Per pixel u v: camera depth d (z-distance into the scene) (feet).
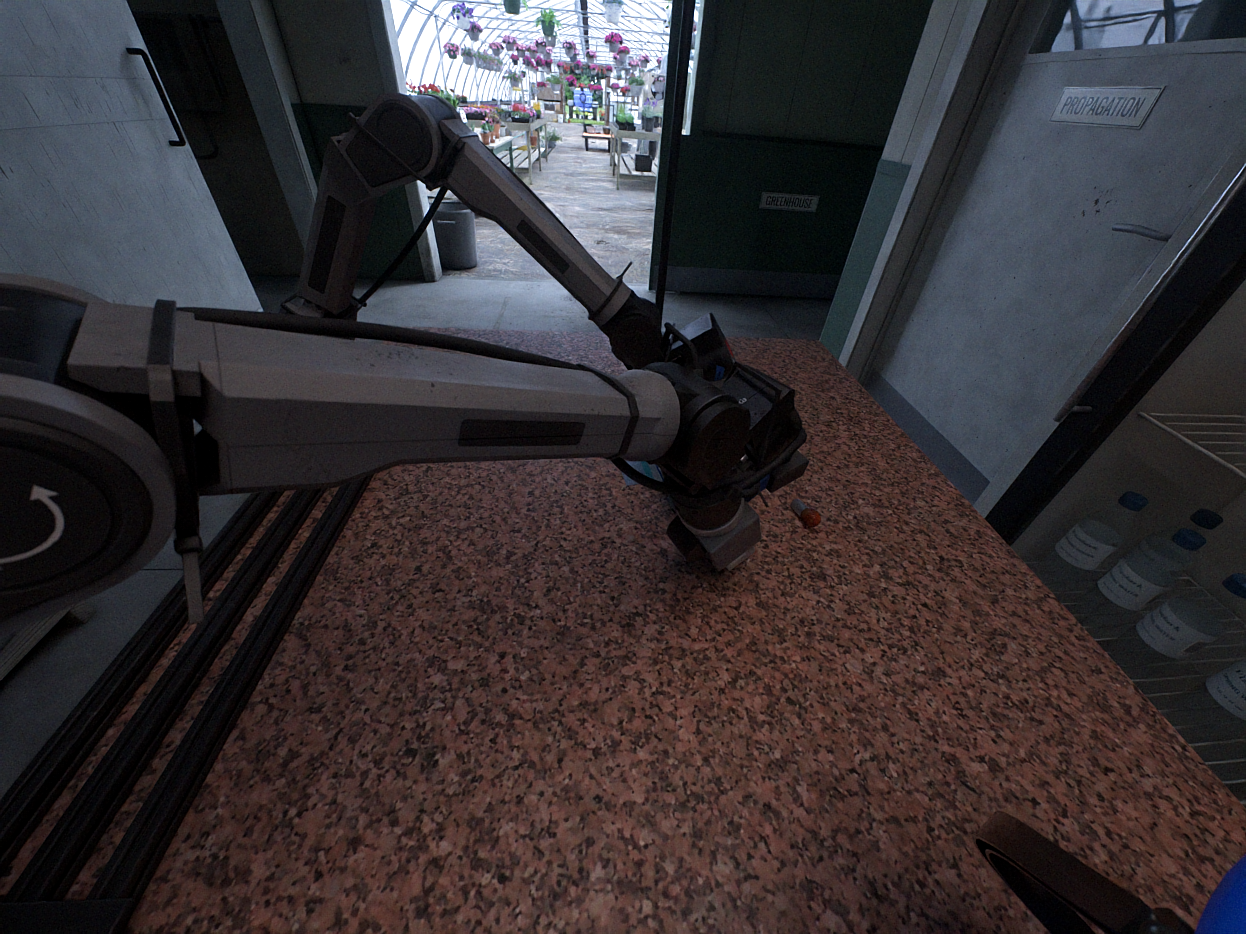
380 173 1.316
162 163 5.685
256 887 0.934
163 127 5.683
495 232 15.349
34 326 0.367
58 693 3.395
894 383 6.550
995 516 2.607
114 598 4.043
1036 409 4.433
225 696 1.159
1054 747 1.256
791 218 10.622
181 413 0.397
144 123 5.430
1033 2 4.388
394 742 1.166
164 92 5.670
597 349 3.059
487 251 13.490
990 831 0.604
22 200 4.229
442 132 1.303
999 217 4.825
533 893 0.960
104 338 0.378
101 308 0.420
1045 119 4.303
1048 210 4.293
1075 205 4.044
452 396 0.558
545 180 25.341
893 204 6.014
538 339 3.123
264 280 10.511
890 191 6.072
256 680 1.244
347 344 0.549
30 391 0.303
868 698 1.336
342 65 8.498
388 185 1.341
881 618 1.555
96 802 0.968
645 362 1.702
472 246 11.849
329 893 0.936
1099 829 1.108
